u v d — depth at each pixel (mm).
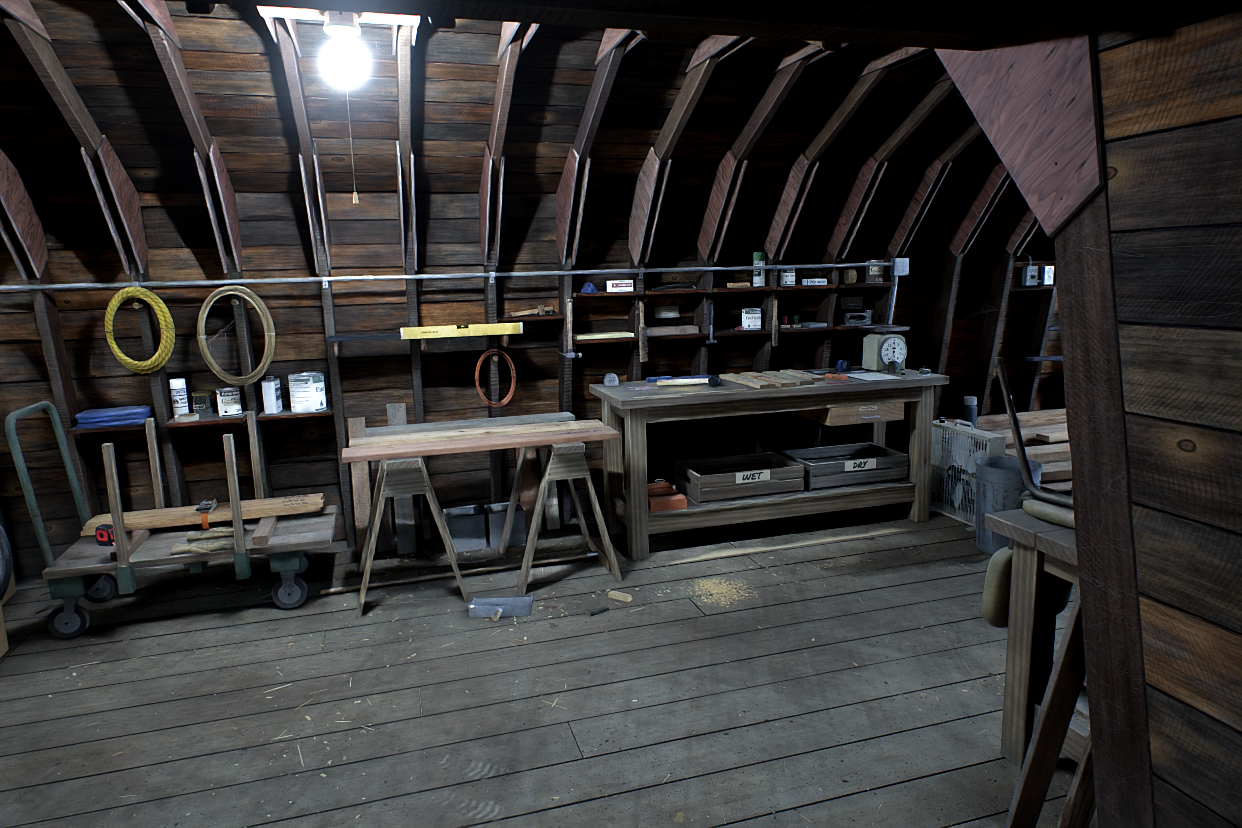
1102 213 1510
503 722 2584
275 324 3959
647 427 4753
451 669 2944
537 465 4626
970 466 4423
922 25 1621
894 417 4323
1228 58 1269
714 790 2216
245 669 2986
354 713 2662
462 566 3989
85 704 2767
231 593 3722
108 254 3649
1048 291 5164
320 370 4094
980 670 2829
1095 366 1550
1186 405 1379
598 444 4694
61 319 3680
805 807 2137
